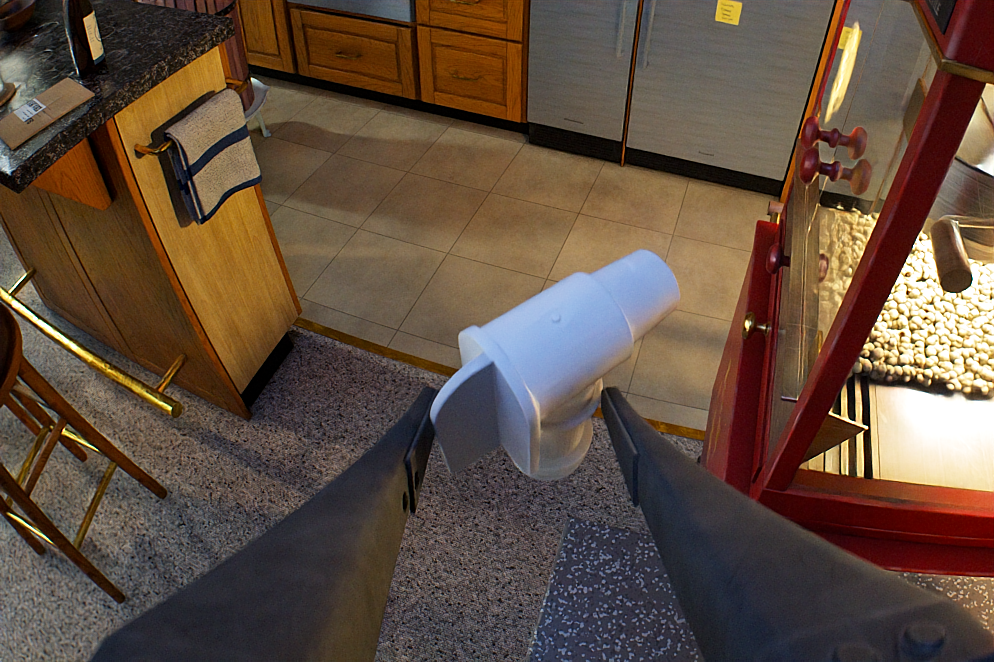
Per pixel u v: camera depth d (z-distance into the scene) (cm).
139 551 85.9
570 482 133.9
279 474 114.7
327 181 197.1
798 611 6.4
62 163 69.7
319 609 5.4
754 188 238.7
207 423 117.5
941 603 6.5
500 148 232.6
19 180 54.6
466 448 14.7
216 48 97.1
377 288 166.3
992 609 42.9
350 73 225.1
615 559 42.6
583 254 196.1
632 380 161.3
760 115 217.7
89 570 67.4
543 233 200.1
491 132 239.9
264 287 125.5
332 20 211.8
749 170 231.0
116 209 85.3
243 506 105.4
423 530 115.6
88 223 90.1
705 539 8.4
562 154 237.2
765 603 6.7
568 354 14.0
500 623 103.8
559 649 36.0
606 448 143.3
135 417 110.1
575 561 41.8
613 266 16.4
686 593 8.2
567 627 37.5
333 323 152.6
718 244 212.6
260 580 5.5
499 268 183.7
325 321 152.3
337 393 136.4
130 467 88.1
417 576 107.0
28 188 89.0
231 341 114.5
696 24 201.3
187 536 94.3
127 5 95.2
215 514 101.2
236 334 116.2
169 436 110.6
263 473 113.4
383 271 171.9
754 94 213.4
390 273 171.9
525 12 206.0
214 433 116.3
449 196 204.9
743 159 228.6
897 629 6.0
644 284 16.1
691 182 238.3
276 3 209.4
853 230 85.3
